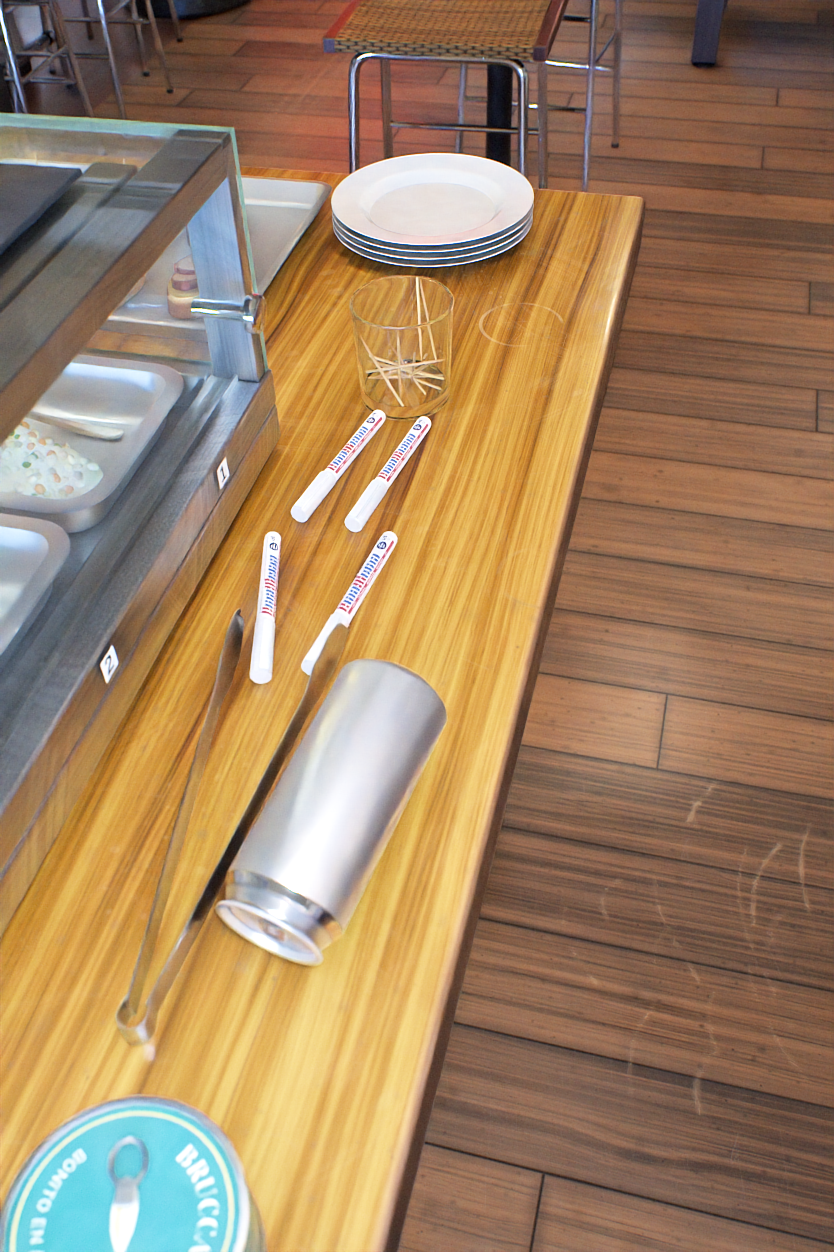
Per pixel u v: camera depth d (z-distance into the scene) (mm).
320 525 833
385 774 589
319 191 1184
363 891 617
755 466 2381
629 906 1666
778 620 2064
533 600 770
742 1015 1542
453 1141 1439
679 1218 1365
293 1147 523
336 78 4020
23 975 589
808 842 1731
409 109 3796
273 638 743
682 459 2407
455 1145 1436
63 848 643
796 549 2196
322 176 1252
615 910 1662
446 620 760
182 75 4100
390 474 855
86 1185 458
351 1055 553
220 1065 551
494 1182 1403
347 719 599
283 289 1079
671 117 3673
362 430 893
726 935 1627
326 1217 501
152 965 590
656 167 3413
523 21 2155
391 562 802
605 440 2463
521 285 1068
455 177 1165
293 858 555
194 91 3985
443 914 605
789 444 2430
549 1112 1461
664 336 2748
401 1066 548
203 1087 544
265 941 591
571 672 1994
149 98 3955
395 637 751
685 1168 1405
